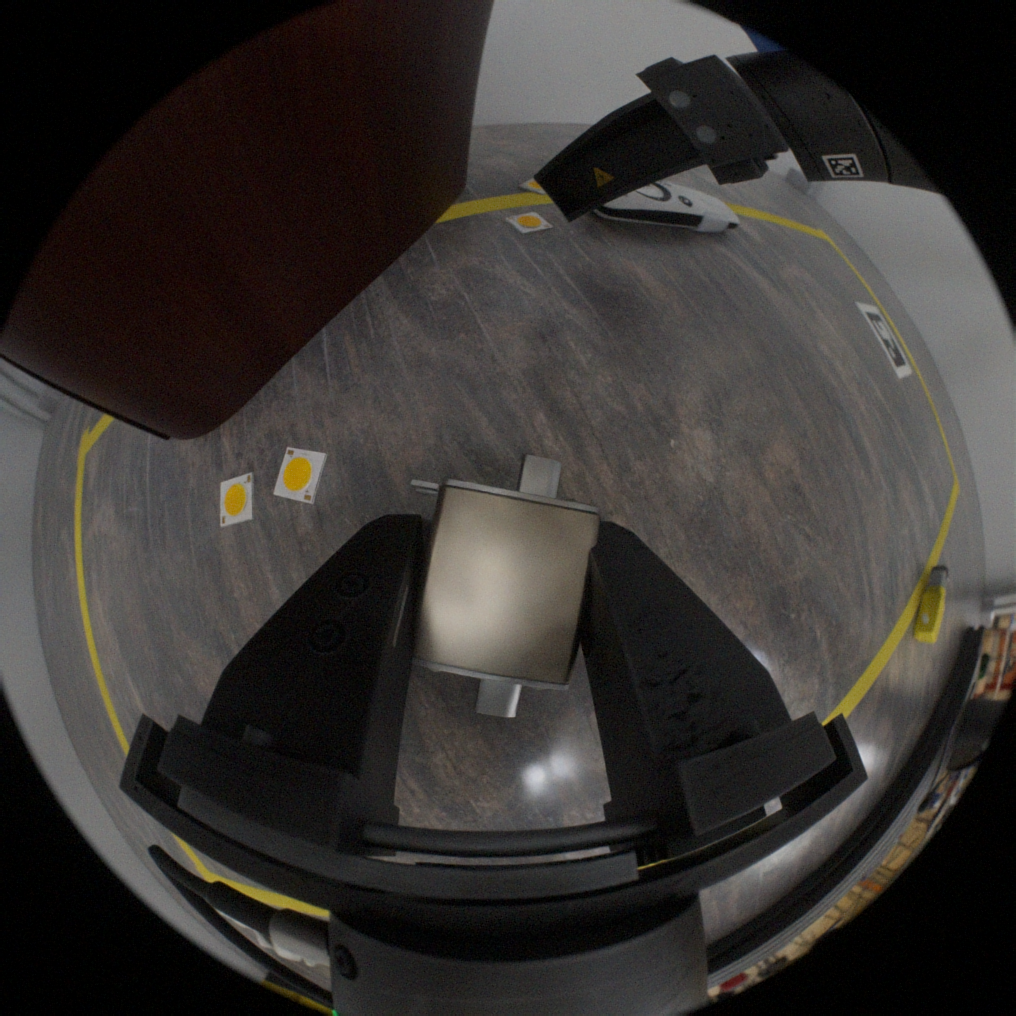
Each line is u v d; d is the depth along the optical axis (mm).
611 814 51
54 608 87
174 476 117
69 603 93
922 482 136
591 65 117
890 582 119
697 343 138
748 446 129
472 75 67
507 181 164
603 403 129
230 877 65
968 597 117
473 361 131
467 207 154
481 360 131
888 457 136
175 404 90
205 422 113
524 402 128
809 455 130
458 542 88
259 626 107
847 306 168
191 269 54
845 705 104
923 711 94
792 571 118
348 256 112
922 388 165
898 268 178
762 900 67
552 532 89
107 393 57
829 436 134
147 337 56
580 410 128
